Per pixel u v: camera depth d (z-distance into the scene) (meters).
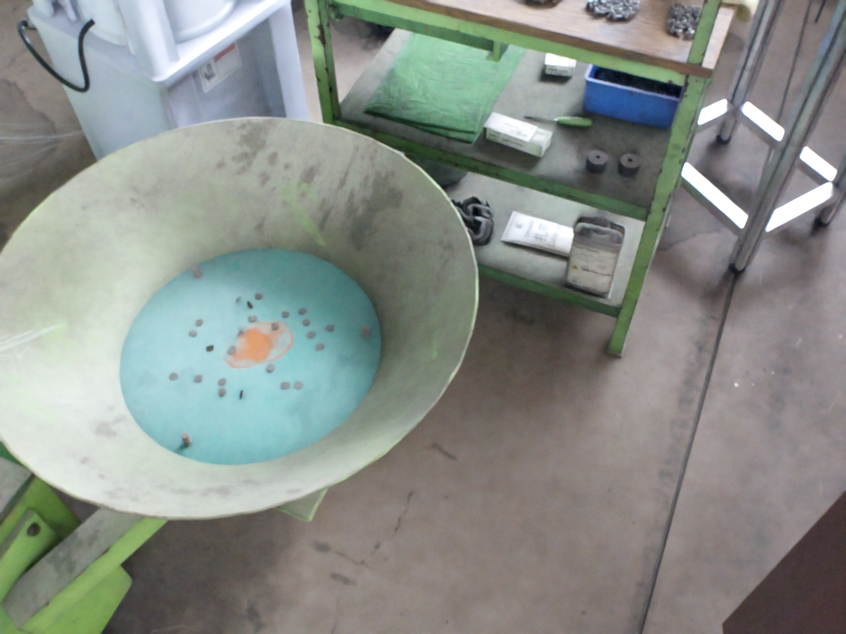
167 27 1.715
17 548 1.164
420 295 1.154
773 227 1.953
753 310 1.981
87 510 1.706
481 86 1.781
